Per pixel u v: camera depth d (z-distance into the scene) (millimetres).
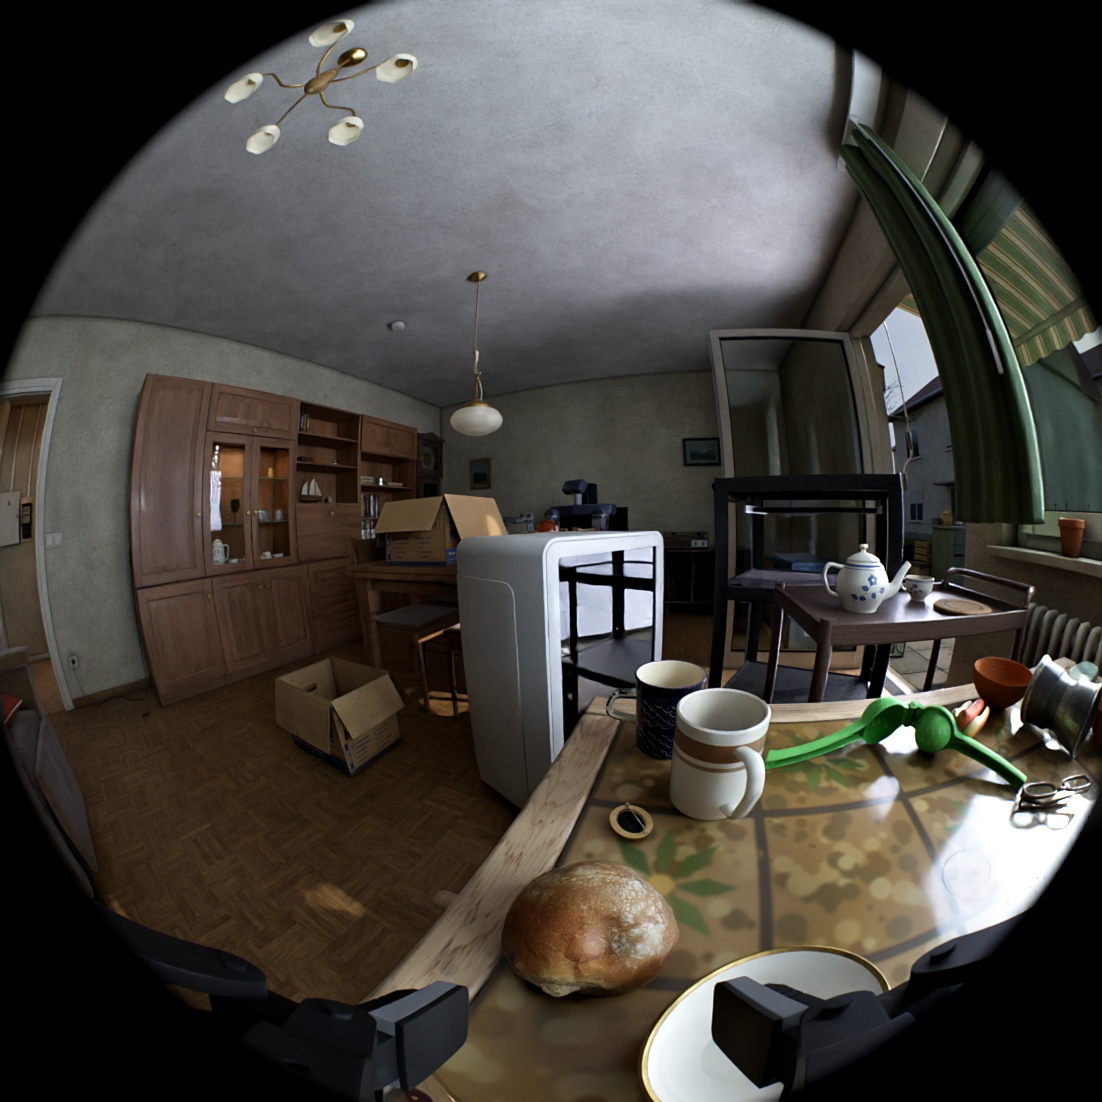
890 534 809
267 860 563
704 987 72
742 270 1680
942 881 71
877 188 415
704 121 604
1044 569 334
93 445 807
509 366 3442
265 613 1943
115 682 974
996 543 578
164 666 1169
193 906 237
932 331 543
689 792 249
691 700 298
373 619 1660
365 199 990
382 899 576
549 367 3522
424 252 1543
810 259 1367
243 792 809
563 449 4080
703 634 2800
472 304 2219
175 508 1366
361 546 1786
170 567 1345
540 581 799
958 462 594
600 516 2582
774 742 340
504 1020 75
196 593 1450
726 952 111
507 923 131
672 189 1091
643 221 1372
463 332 2634
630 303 2275
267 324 1769
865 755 266
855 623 500
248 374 1999
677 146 793
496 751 1007
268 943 285
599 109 626
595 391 3886
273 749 1133
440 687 1981
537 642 825
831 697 1170
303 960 289
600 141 819
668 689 332
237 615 1730
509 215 1330
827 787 242
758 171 822
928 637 437
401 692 1467
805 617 615
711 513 3615
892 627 468
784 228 1176
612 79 448
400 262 1588
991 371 367
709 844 215
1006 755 131
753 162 773
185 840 447
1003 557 513
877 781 220
